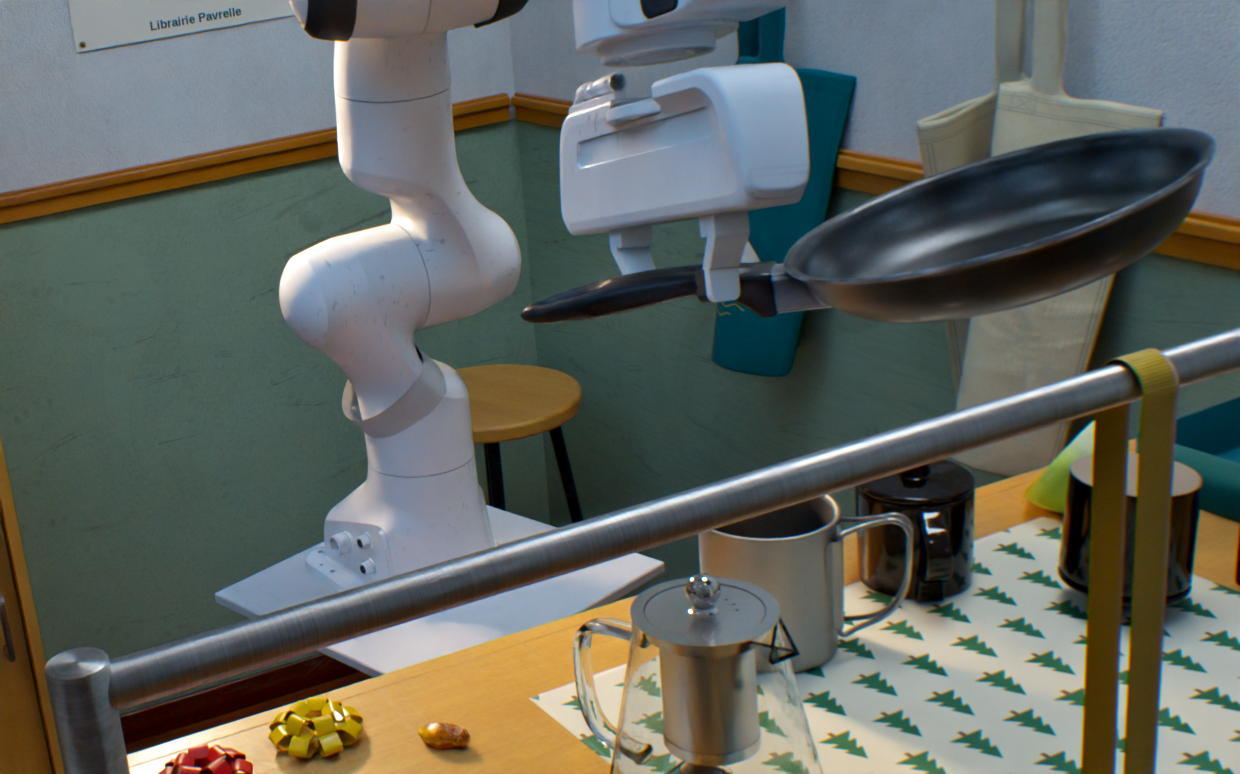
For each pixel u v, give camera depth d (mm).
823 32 1970
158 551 2756
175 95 2557
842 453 489
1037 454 1668
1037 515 1275
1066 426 1654
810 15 1986
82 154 2528
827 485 485
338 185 2698
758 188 758
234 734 1122
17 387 2589
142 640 2790
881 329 1994
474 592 449
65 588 2712
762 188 758
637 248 904
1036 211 839
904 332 1955
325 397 2793
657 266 2459
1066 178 833
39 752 2354
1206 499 1238
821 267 841
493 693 1127
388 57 1376
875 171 1906
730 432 2372
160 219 2601
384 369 1489
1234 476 1210
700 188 797
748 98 761
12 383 2584
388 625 443
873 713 1037
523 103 2705
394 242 1477
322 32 1296
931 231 865
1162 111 1528
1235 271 1496
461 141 2758
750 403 2305
